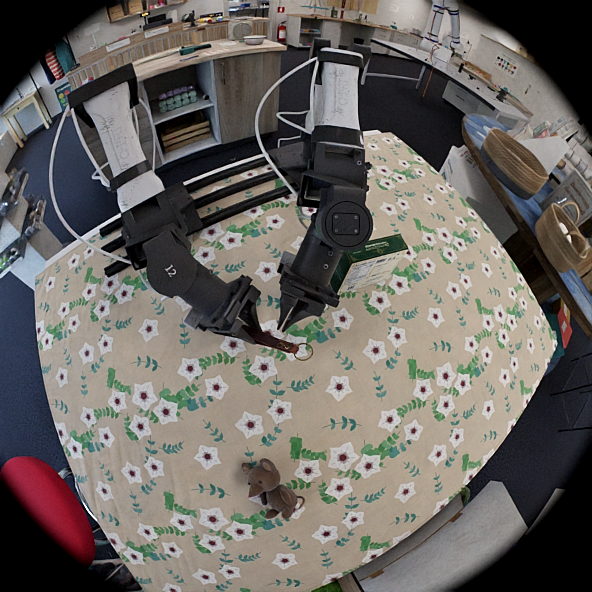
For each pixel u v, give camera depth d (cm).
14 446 77.1
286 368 49.8
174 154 164.8
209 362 49.3
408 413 46.6
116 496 34.3
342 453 43.1
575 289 59.0
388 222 66.7
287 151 73.1
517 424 104.9
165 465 39.6
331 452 43.2
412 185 74.8
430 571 24.6
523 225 71.4
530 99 176.2
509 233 106.5
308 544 33.9
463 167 113.2
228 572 29.3
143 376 46.8
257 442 43.5
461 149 123.1
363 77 259.0
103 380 45.3
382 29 329.1
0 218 62.8
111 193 162.0
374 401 47.6
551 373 118.6
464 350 52.6
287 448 43.3
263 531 35.1
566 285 59.1
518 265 117.3
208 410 45.4
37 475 30.0
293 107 220.8
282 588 27.9
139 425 42.4
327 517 37.0
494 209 100.9
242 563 30.8
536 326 56.3
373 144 83.2
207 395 46.6
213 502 37.3
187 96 133.8
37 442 83.8
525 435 100.8
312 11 299.8
